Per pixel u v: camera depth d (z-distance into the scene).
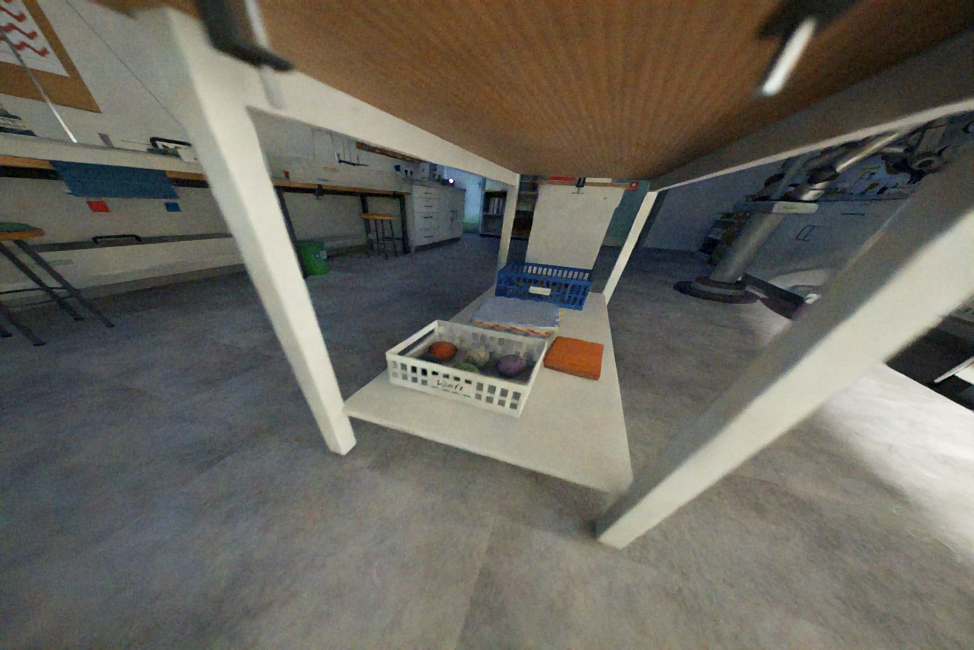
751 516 0.587
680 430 0.809
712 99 0.341
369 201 2.933
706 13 0.197
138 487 0.569
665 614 0.436
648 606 0.443
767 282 2.460
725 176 3.761
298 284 0.411
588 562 0.494
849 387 1.076
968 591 0.487
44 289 1.104
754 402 0.266
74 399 0.783
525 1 0.196
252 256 0.362
